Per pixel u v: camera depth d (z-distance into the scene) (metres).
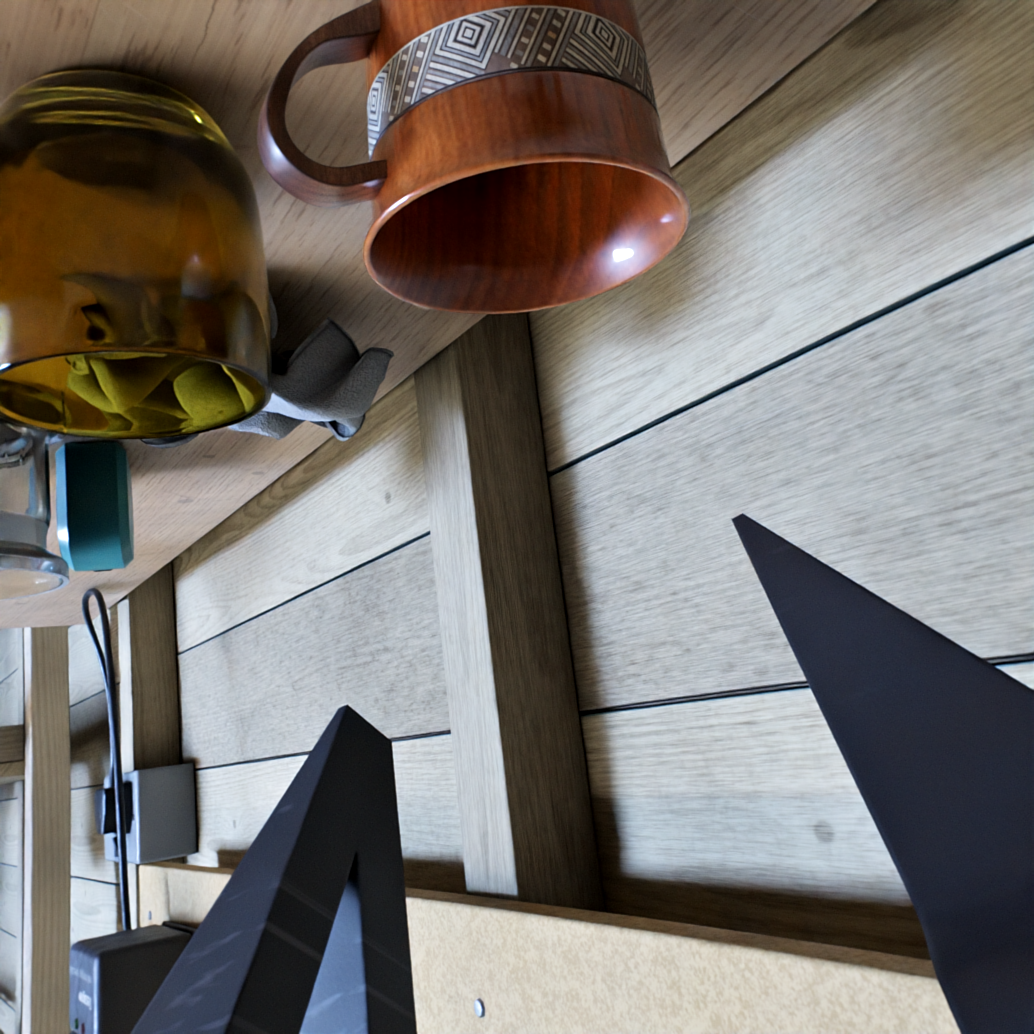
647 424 0.478
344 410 0.429
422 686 0.661
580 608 0.518
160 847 1.043
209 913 0.124
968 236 0.344
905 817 0.081
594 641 0.508
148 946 0.793
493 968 0.457
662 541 0.466
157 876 0.931
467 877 0.514
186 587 1.120
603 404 0.504
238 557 0.975
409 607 0.677
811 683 0.097
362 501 0.742
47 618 1.198
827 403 0.390
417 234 0.283
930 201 0.356
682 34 0.311
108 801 1.046
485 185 0.298
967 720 0.084
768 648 0.413
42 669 1.342
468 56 0.233
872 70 0.377
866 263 0.377
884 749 0.087
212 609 1.041
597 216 0.289
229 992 0.111
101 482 0.598
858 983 0.296
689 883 0.451
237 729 0.969
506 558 0.516
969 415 0.342
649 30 0.308
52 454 0.623
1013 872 0.073
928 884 0.076
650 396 0.475
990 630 0.336
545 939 0.424
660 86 0.334
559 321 0.537
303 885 0.123
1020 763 0.079
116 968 0.778
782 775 0.407
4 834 2.191
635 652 0.482
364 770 0.140
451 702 0.530
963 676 0.088
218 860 1.006
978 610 0.339
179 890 0.872
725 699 0.433
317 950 0.121
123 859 0.907
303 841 0.126
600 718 0.504
